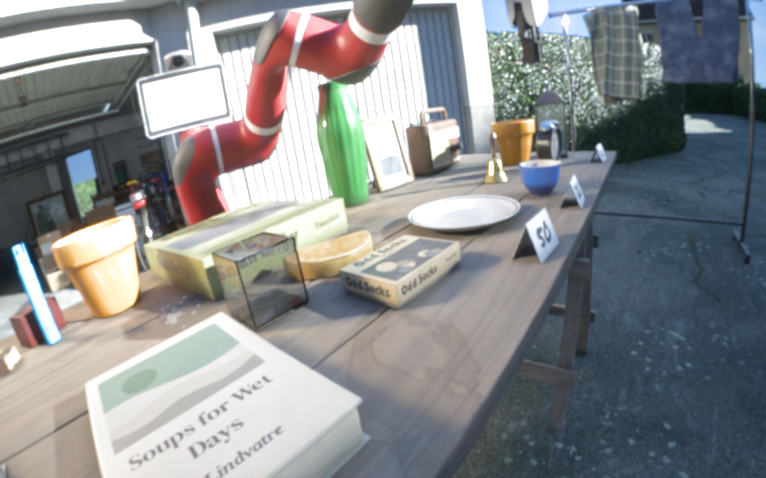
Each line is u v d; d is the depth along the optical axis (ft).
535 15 1.575
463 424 0.717
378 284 1.250
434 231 1.963
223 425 0.653
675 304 4.683
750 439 2.319
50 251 11.895
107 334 1.385
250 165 3.168
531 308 1.082
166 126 2.905
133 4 7.632
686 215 7.878
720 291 4.615
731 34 4.397
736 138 19.520
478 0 10.955
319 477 0.632
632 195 10.240
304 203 2.242
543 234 1.433
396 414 0.781
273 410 0.683
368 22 1.746
